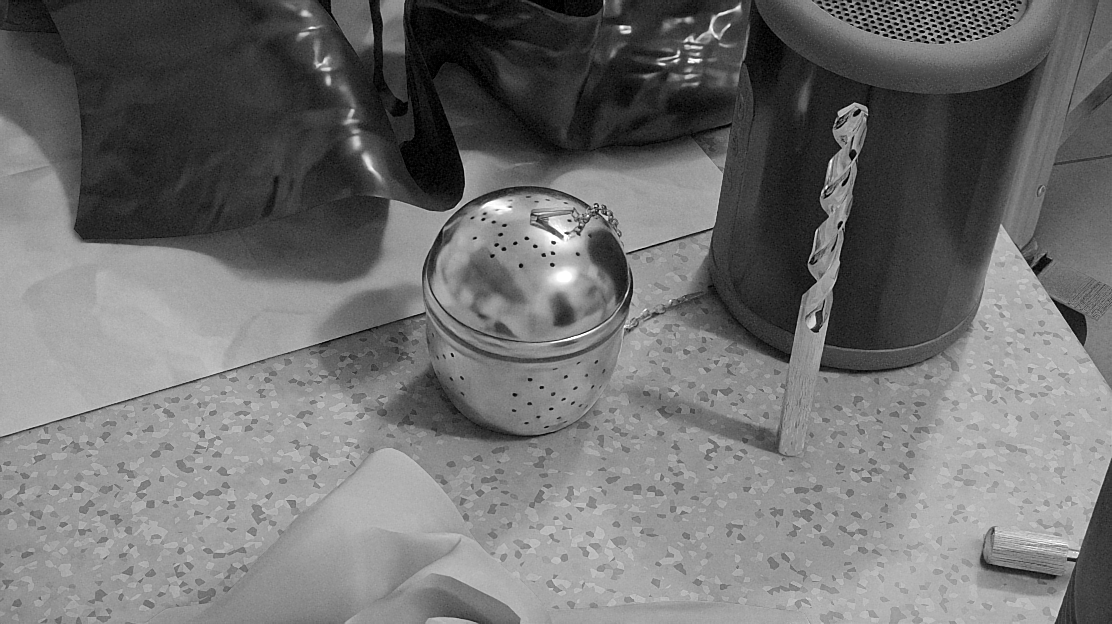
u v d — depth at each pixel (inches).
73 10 24.62
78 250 24.42
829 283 21.06
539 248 21.42
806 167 22.08
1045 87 68.96
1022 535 21.57
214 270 24.31
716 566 21.55
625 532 21.81
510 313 21.28
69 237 24.58
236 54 23.85
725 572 21.50
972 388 23.68
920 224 22.24
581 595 21.16
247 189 23.90
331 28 23.71
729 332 24.12
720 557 21.64
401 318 23.91
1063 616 15.14
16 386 22.77
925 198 22.00
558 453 22.57
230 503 21.78
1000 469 22.79
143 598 20.80
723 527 21.94
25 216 24.80
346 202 25.33
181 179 24.42
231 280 24.21
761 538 21.86
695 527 21.92
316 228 24.96
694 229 25.36
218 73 24.08
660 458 22.61
